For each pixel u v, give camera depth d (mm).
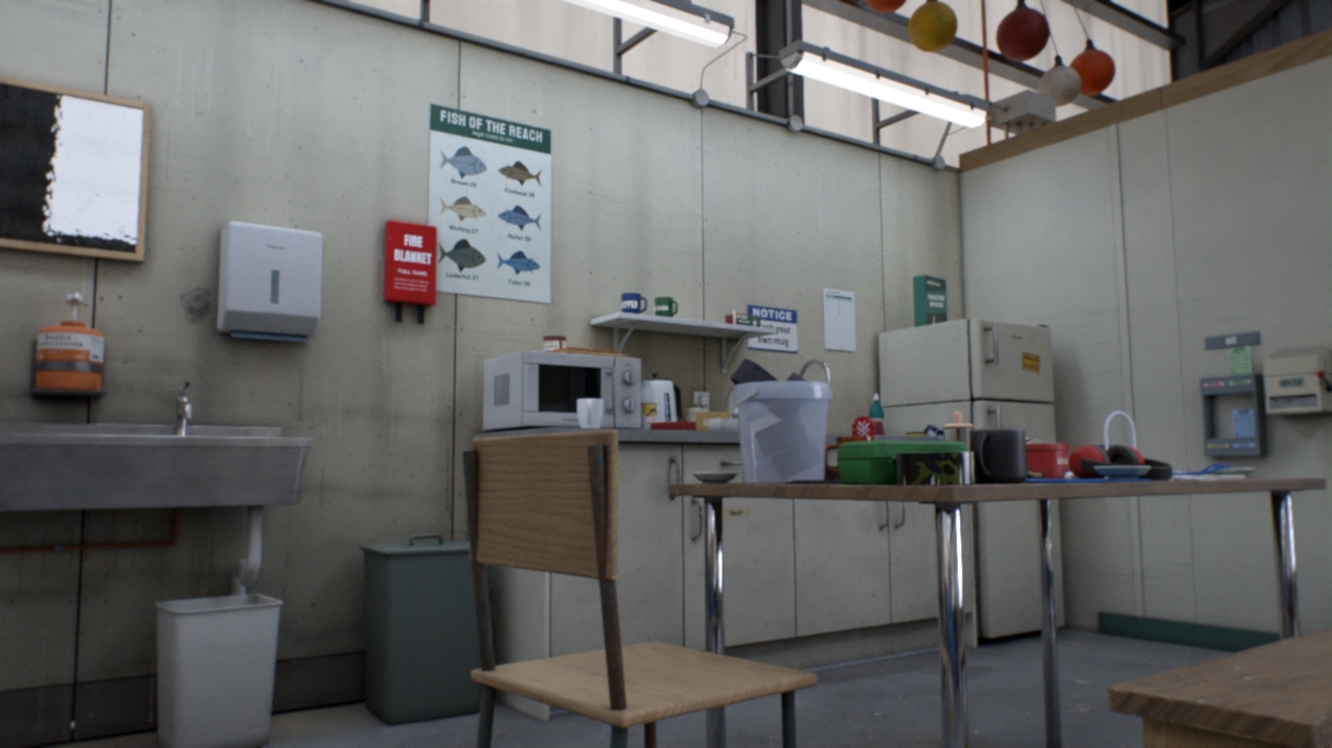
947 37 5019
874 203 4869
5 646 2666
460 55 3618
